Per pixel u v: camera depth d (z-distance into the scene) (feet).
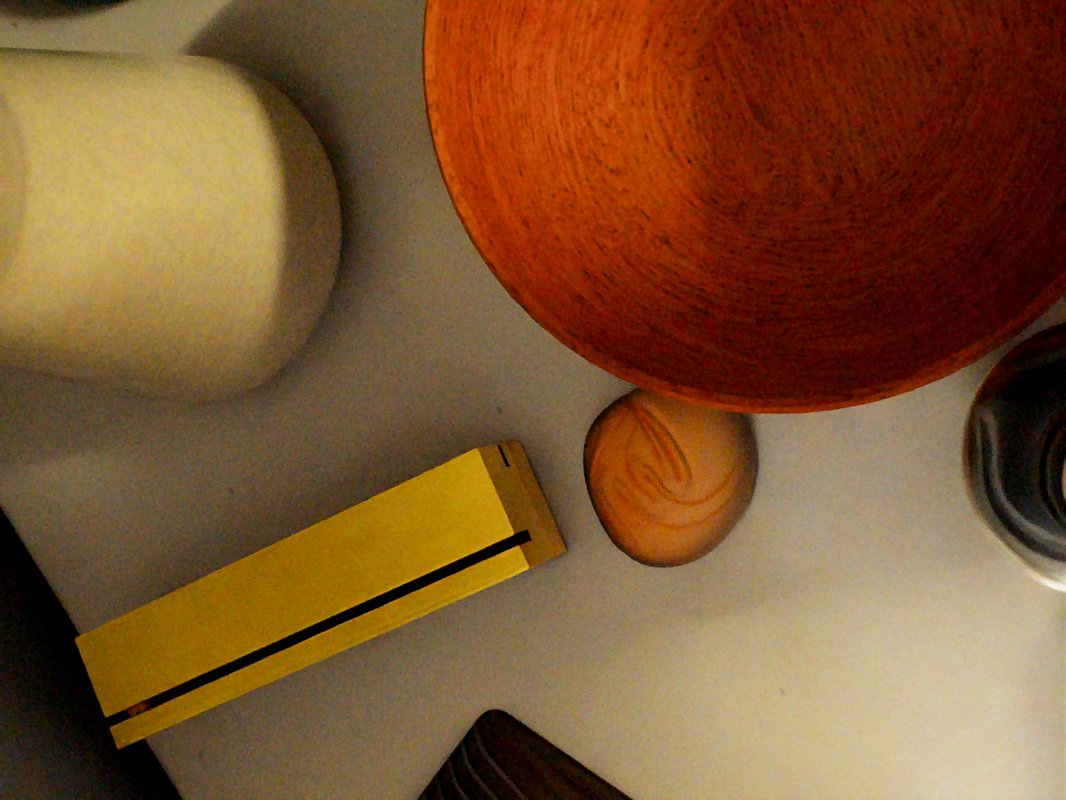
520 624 0.953
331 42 0.984
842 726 0.889
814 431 0.889
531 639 0.951
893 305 0.794
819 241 0.846
